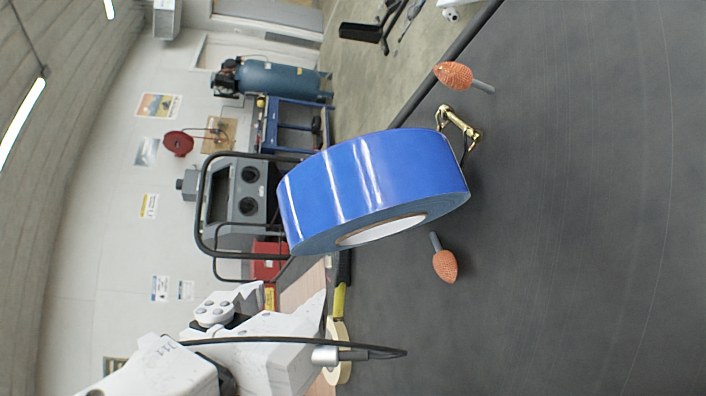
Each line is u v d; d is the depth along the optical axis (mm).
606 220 130
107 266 2335
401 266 331
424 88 315
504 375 179
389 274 355
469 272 231
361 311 419
